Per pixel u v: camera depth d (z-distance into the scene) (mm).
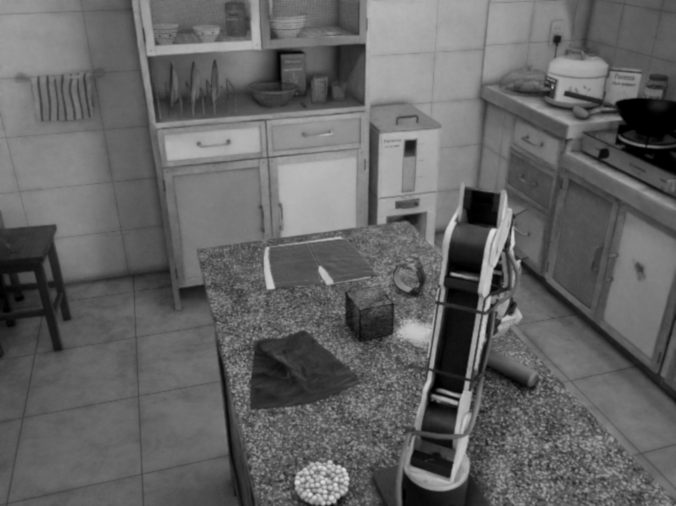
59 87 2690
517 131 3126
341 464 1031
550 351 2672
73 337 2765
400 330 1364
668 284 2316
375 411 1142
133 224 3132
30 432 2256
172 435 2242
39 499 1996
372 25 3046
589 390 2452
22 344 2720
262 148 2715
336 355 1287
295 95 2927
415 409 1146
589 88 2852
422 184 3046
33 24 2633
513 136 3166
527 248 3184
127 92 2856
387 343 1323
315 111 2732
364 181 2926
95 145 2916
